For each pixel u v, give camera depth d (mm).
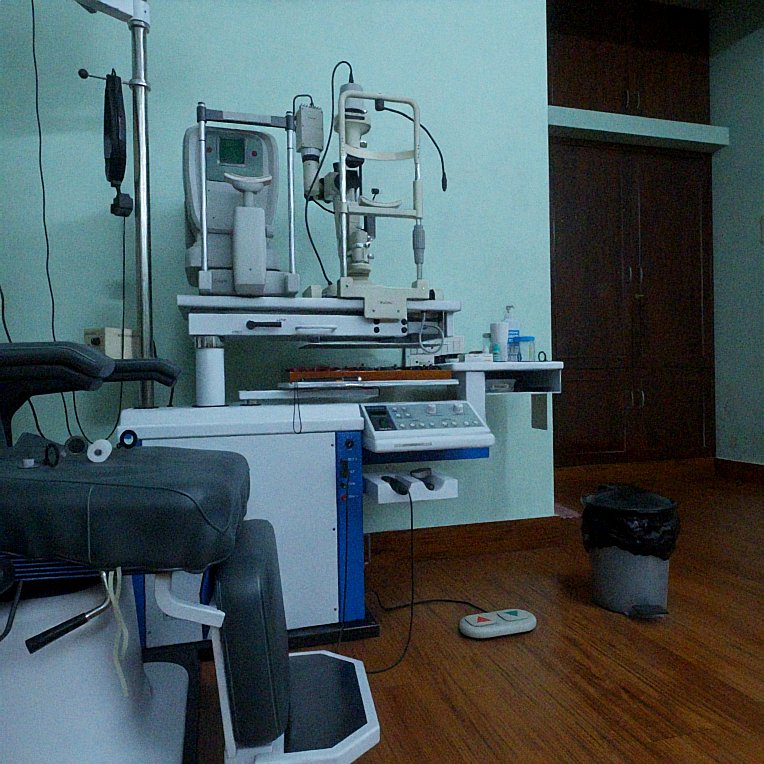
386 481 1599
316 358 2112
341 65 2136
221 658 903
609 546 1682
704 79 3901
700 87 3892
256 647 900
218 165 1563
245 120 1516
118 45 1934
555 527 2360
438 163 2238
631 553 1658
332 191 1804
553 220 3595
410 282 2209
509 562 2173
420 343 1670
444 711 1208
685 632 1558
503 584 1943
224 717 904
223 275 1547
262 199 1599
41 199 1873
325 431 1552
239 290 1505
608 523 1678
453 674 1358
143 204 1516
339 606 1569
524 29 2337
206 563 847
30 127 1864
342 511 1568
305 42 2101
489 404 2297
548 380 1953
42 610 892
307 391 1622
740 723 1149
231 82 2031
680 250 3850
